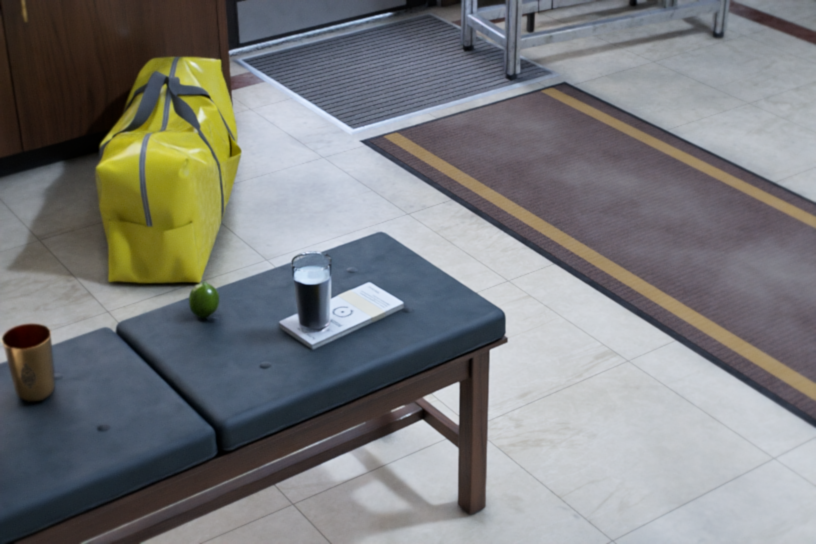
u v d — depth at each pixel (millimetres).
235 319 2492
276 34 4966
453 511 2735
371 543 2655
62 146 4122
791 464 2854
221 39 4213
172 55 4139
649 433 2951
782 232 3713
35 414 2244
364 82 4650
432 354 2437
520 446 2916
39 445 2173
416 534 2677
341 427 2418
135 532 2445
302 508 2747
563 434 2951
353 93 4566
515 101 4496
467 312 2507
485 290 3471
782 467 2846
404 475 2835
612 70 4733
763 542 2647
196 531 2689
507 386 3107
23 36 3846
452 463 2868
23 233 3751
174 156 3392
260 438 2288
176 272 3473
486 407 2614
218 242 3698
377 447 2917
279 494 2785
